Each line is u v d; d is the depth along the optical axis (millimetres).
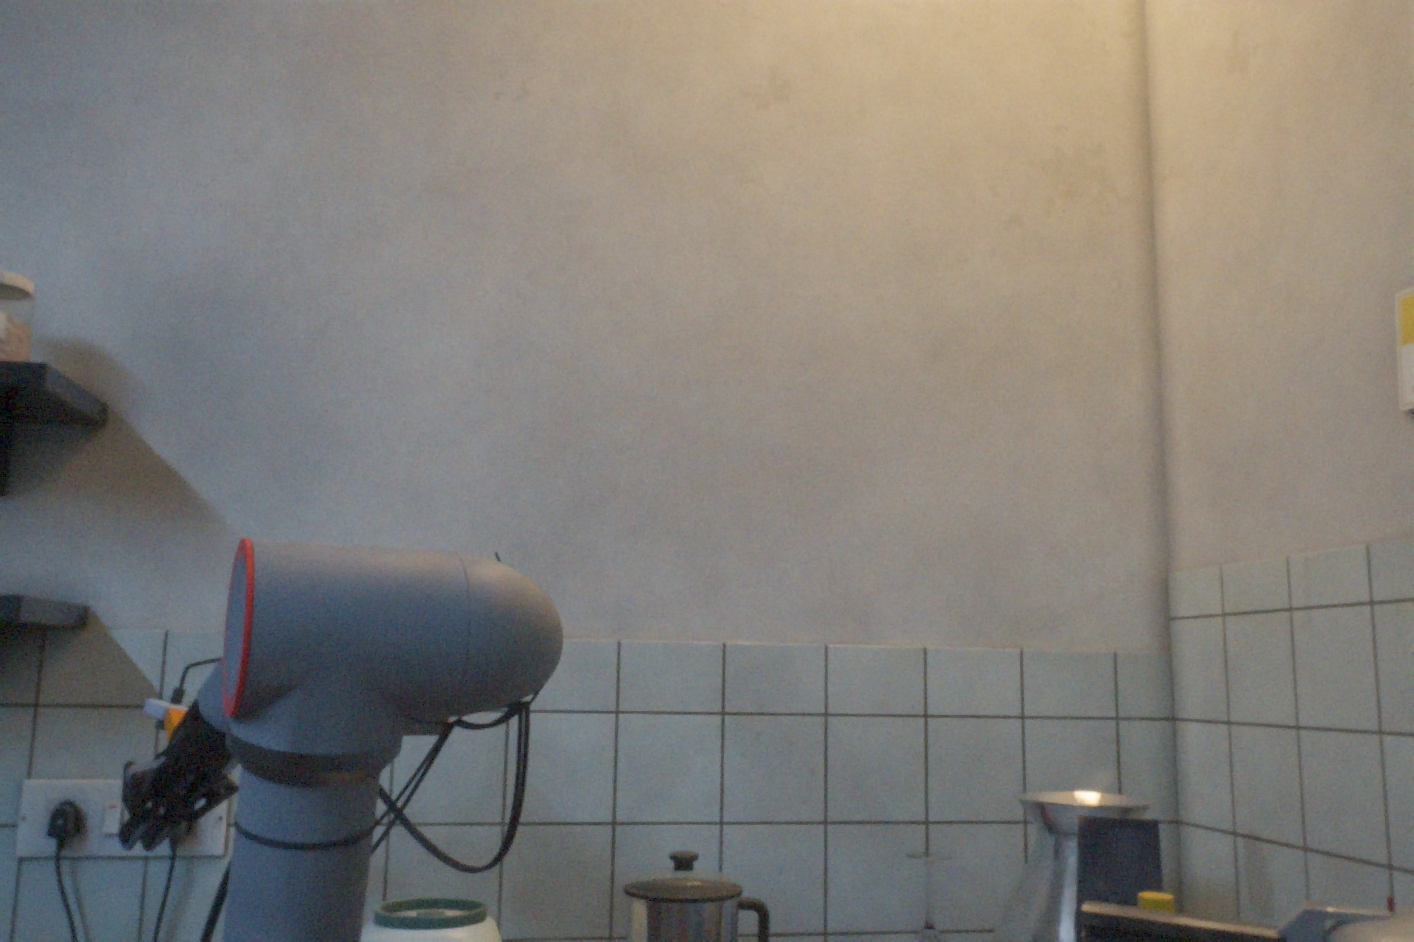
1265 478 1669
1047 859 1490
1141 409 1931
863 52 1944
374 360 1732
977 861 1763
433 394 1739
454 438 1735
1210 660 1763
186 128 1738
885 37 1955
